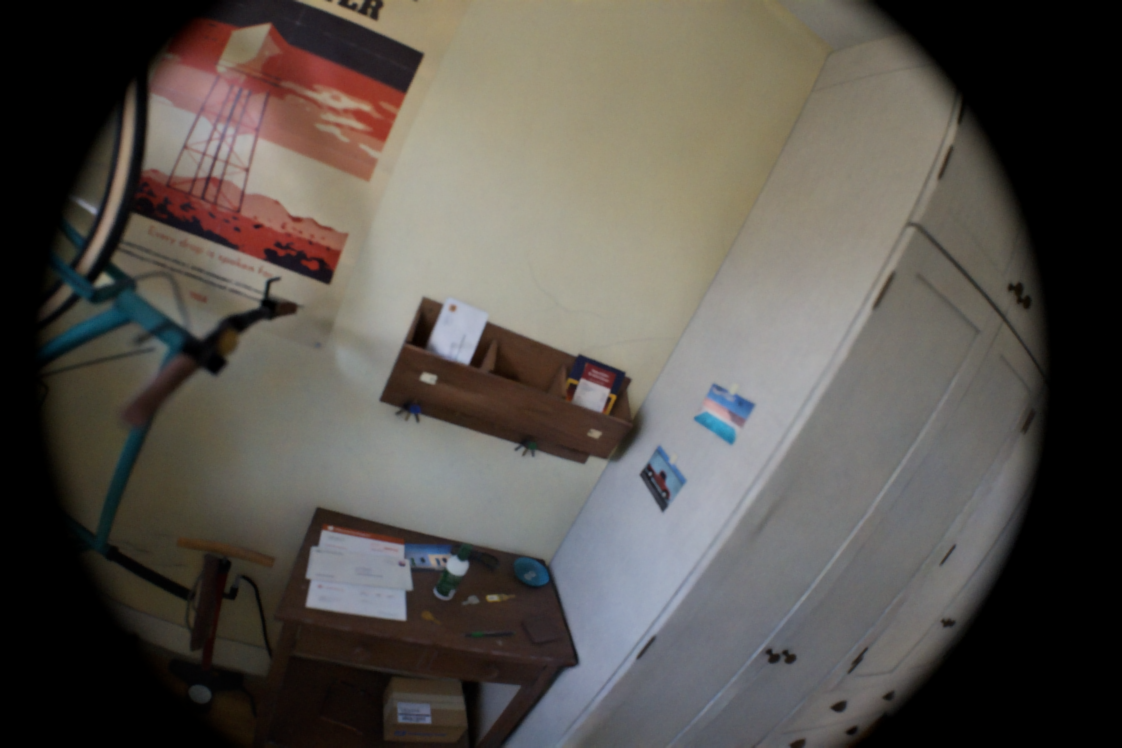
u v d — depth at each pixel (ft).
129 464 2.267
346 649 2.937
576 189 3.355
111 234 1.859
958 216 2.303
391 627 2.951
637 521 3.518
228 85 2.610
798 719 4.108
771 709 3.769
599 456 3.835
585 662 3.366
